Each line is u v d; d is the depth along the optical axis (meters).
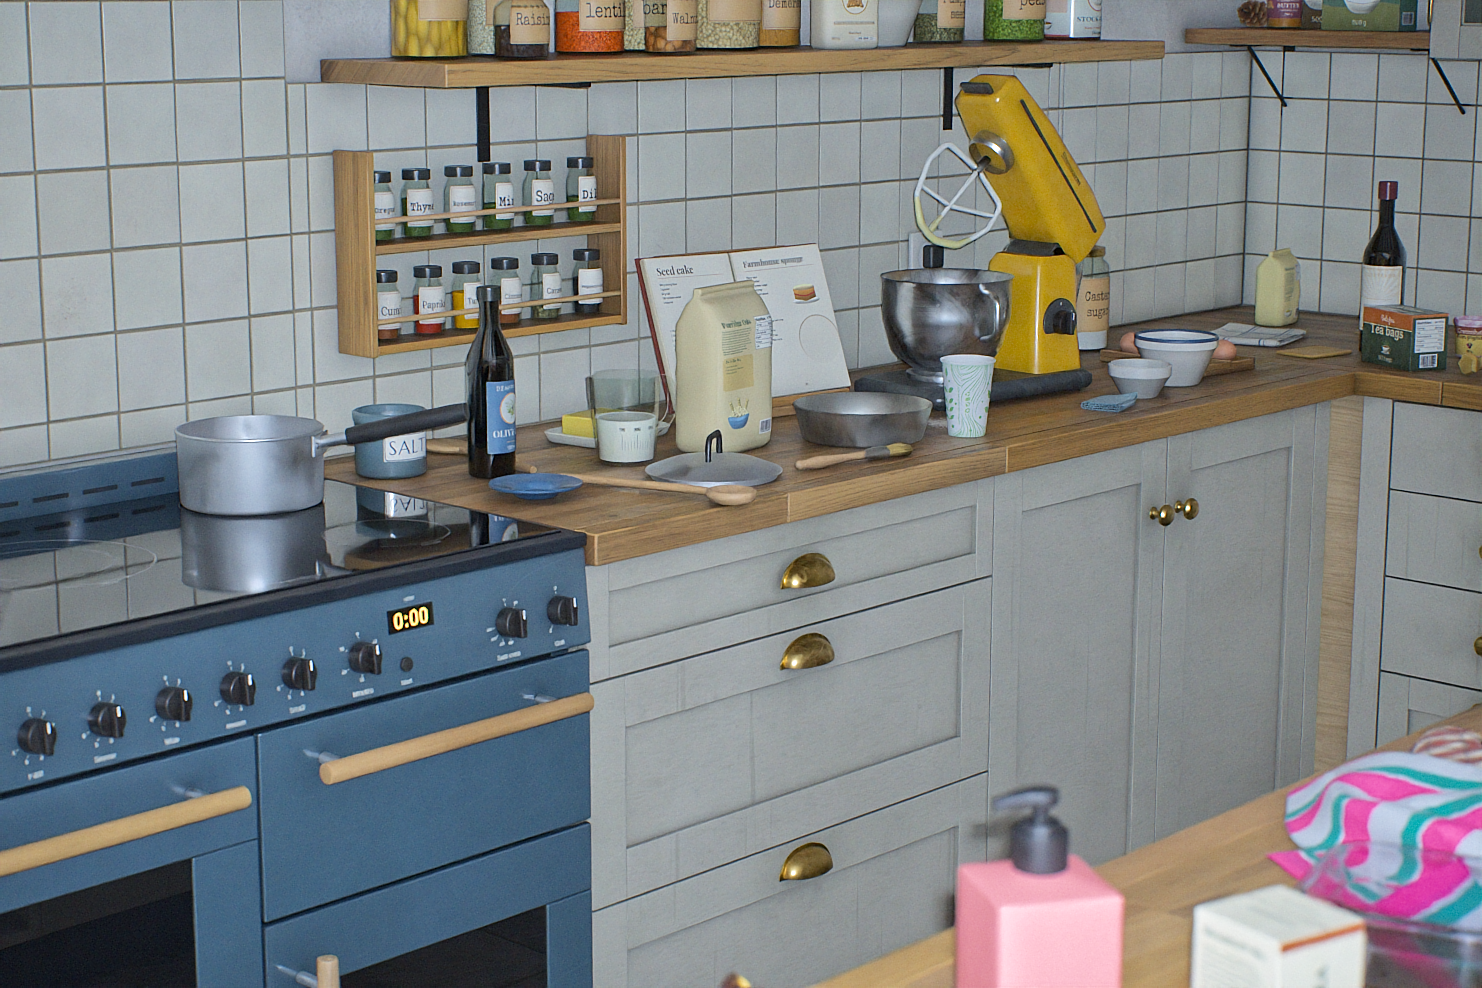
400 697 2.897
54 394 3.214
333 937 2.870
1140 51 4.383
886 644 3.546
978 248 4.537
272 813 2.784
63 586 2.793
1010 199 4.114
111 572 2.859
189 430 3.250
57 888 2.596
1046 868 1.526
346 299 3.499
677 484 3.292
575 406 3.872
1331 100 4.988
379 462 3.396
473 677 2.979
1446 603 4.310
